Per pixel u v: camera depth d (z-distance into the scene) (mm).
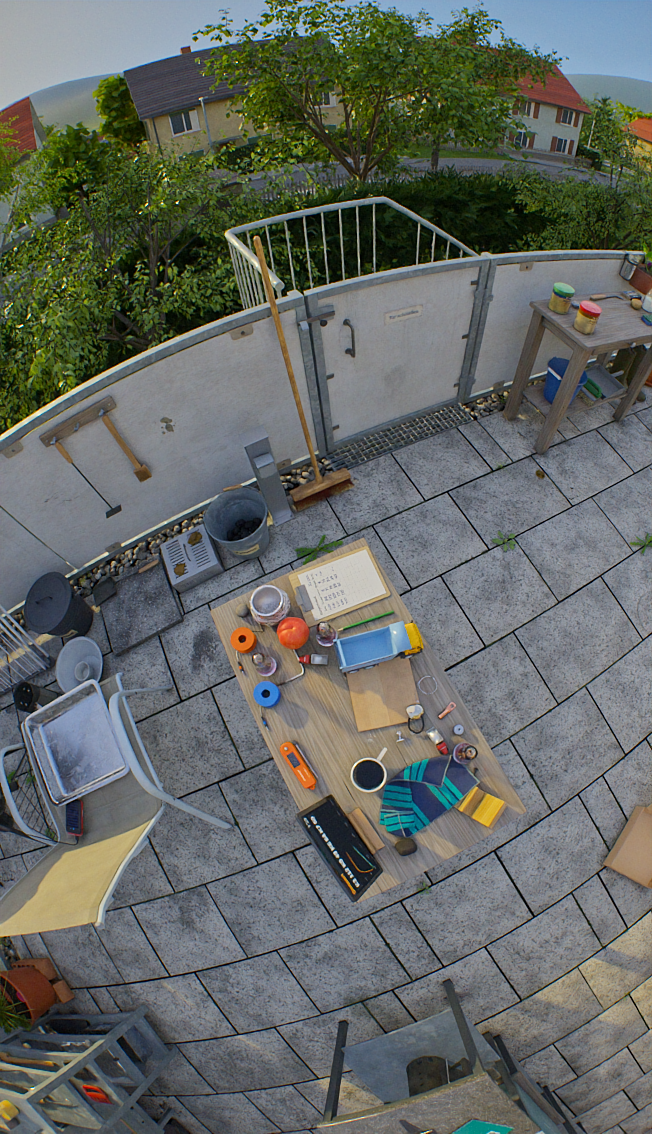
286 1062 1027
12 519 1457
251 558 2055
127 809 1242
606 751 1656
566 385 1840
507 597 1970
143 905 1368
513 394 2255
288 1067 1012
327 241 6966
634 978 1143
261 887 1446
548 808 1569
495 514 2155
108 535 1907
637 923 1283
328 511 2169
